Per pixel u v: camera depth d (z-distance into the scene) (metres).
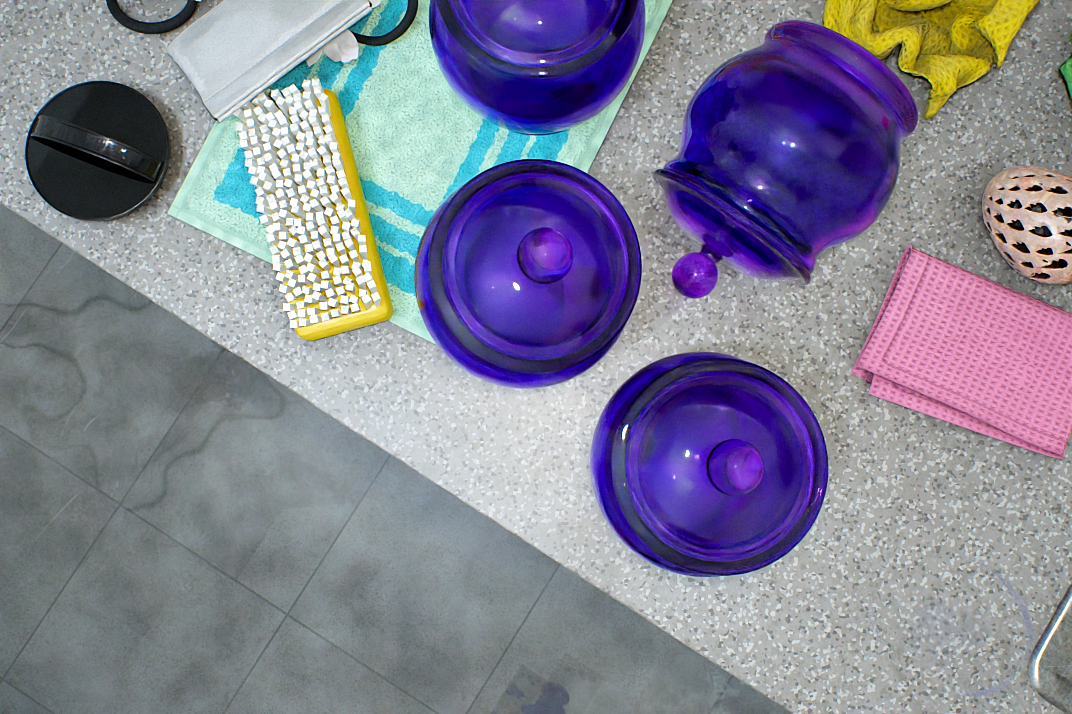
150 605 1.439
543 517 0.554
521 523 0.554
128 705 1.425
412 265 0.563
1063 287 0.568
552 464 0.557
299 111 0.529
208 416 1.466
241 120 0.536
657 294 0.566
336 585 1.443
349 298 0.536
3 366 1.472
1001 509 0.555
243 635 1.435
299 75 0.574
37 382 1.470
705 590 0.550
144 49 0.579
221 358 1.474
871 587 0.551
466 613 1.440
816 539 0.553
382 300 0.538
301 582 1.443
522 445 0.558
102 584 1.442
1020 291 0.567
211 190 0.567
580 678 1.431
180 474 1.457
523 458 0.557
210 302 0.565
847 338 0.564
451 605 1.441
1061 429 0.547
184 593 1.441
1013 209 0.527
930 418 0.560
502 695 1.429
